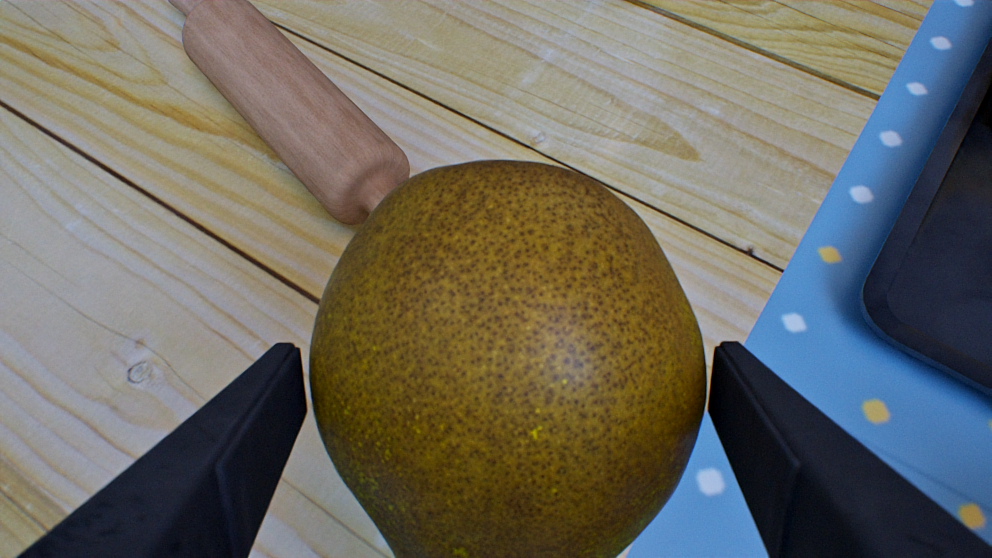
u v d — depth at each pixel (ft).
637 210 1.110
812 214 1.099
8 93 1.269
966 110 1.135
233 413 0.378
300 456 0.928
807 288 1.047
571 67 1.268
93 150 1.198
